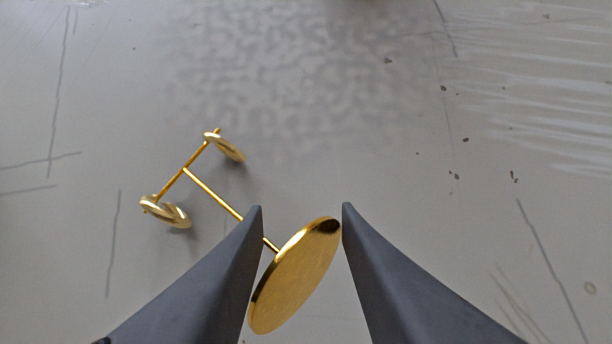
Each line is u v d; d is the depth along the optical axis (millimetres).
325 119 161
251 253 77
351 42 180
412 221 138
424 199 142
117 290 131
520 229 136
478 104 161
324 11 191
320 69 173
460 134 155
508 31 180
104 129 162
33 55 184
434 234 136
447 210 140
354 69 173
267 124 161
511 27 181
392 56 175
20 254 138
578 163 147
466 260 131
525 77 167
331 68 173
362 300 67
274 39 183
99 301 130
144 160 155
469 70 170
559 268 129
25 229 143
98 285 132
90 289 132
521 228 136
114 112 166
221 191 147
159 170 152
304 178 148
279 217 141
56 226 143
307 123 160
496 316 123
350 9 190
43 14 198
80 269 135
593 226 135
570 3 187
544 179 144
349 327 123
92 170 153
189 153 155
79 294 131
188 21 191
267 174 150
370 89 166
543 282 127
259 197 145
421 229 137
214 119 163
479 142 153
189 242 138
